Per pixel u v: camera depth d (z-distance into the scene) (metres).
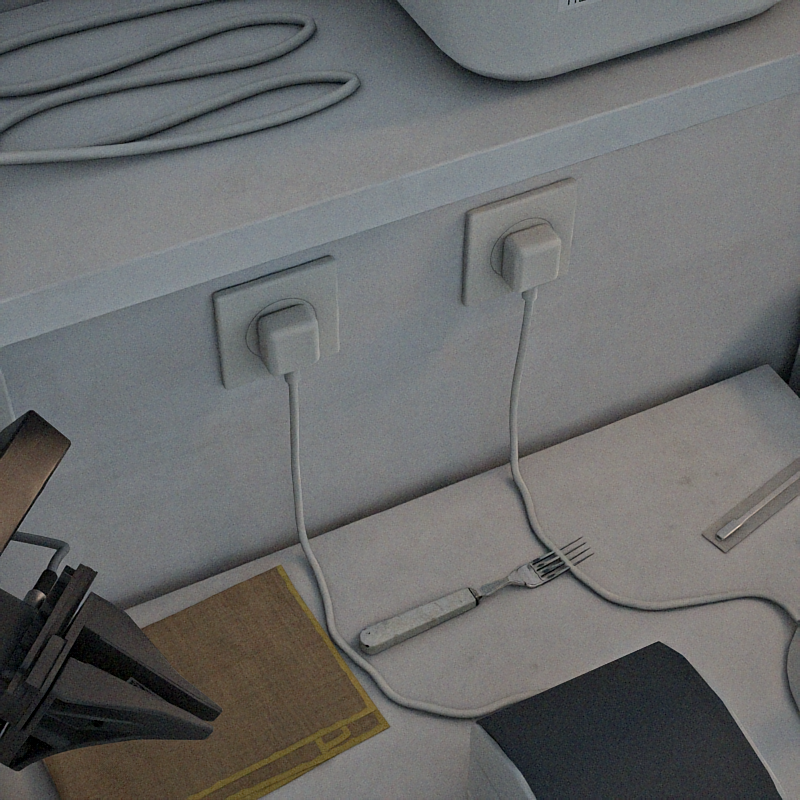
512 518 1.172
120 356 0.962
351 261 0.999
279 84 0.702
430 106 0.697
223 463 1.078
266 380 1.040
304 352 0.987
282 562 1.143
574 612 1.113
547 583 1.131
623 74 0.714
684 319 1.216
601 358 1.200
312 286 0.985
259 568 1.139
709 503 1.183
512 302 1.103
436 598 1.121
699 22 0.718
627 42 0.705
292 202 0.650
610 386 1.232
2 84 0.707
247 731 1.040
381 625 1.090
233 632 1.094
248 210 0.646
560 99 0.701
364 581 1.131
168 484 1.066
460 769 1.026
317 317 1.007
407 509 1.177
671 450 1.220
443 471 1.206
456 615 1.108
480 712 1.050
